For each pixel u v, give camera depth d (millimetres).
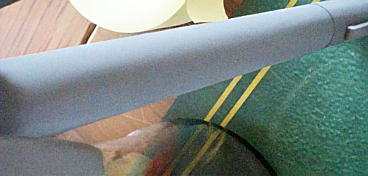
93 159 51
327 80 182
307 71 185
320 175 188
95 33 224
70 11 228
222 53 106
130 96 88
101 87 82
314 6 143
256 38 116
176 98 210
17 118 72
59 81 77
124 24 193
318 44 140
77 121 81
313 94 185
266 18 123
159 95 94
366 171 180
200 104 206
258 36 116
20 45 244
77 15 227
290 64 187
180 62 97
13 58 77
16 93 72
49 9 233
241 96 197
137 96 89
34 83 74
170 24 194
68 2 228
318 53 182
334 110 182
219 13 193
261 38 117
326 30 141
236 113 199
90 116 83
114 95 85
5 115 70
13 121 71
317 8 142
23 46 243
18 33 244
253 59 115
